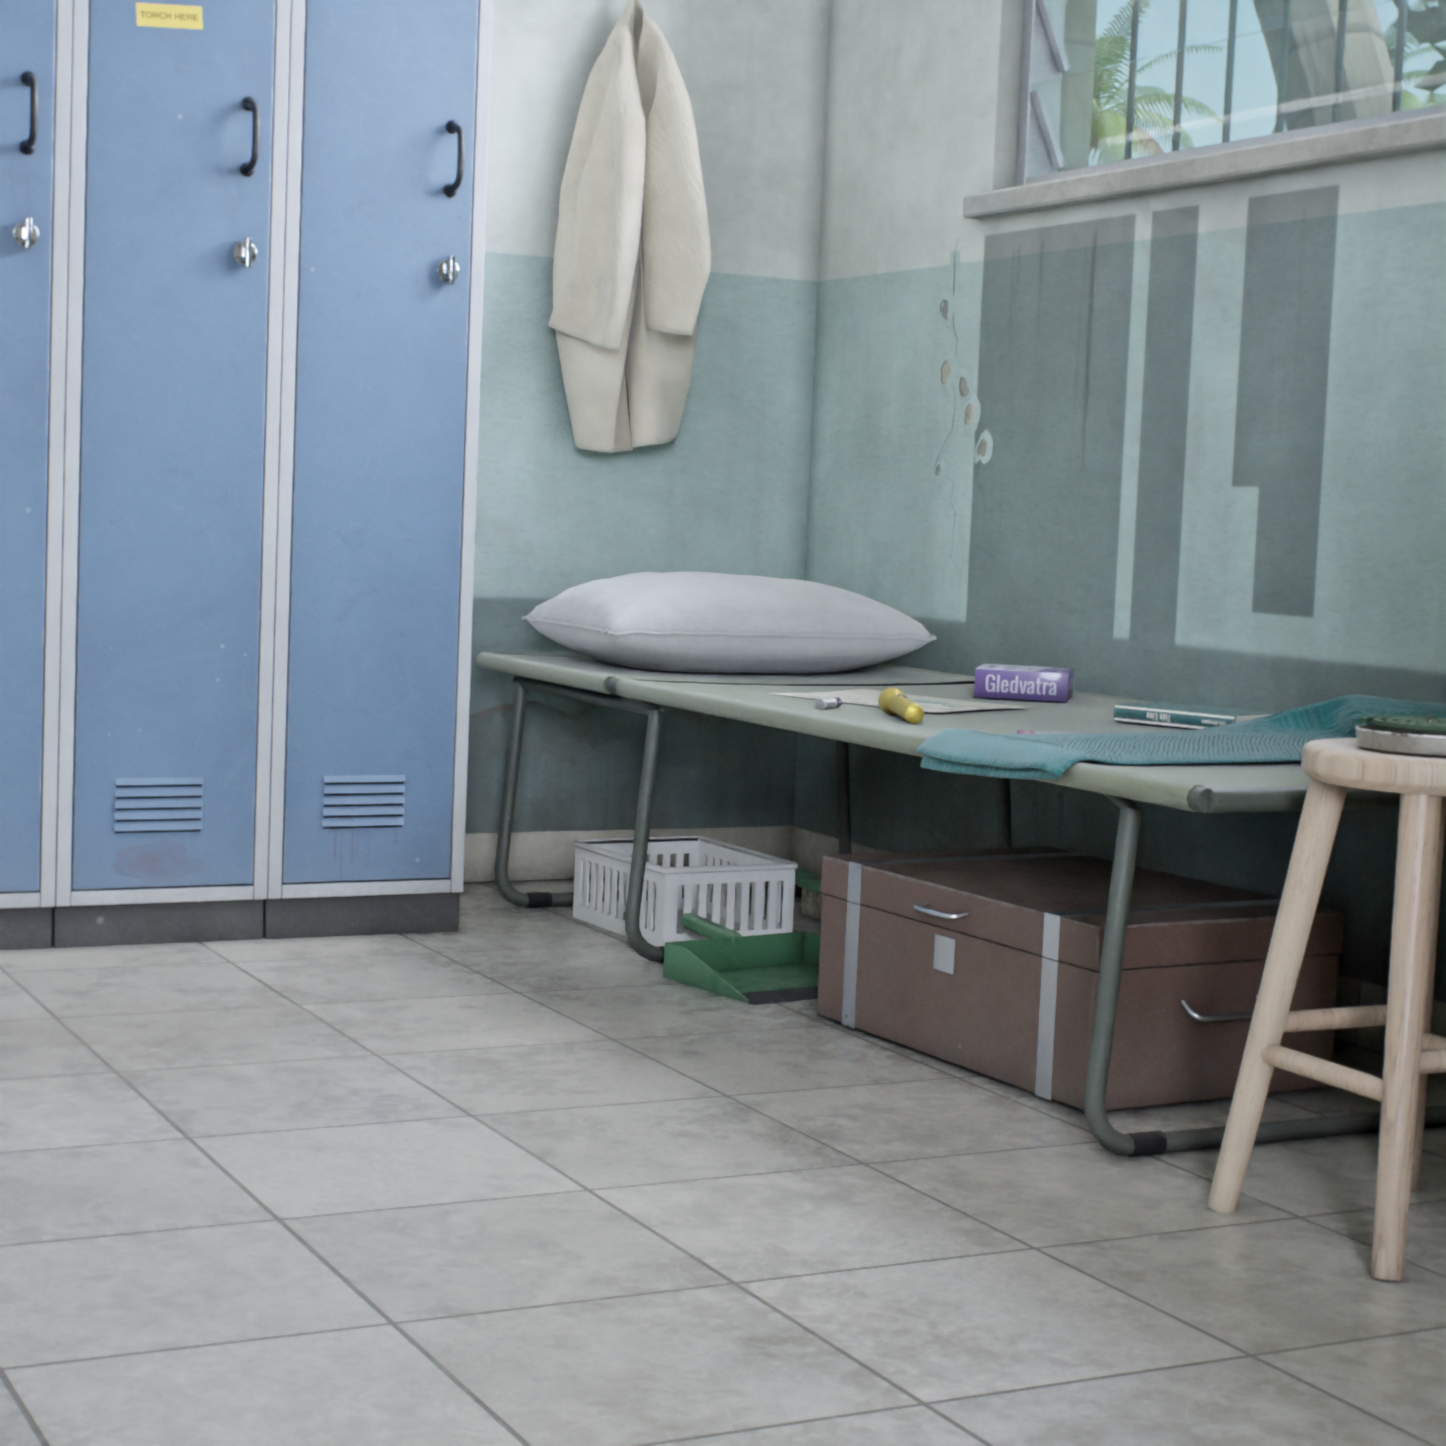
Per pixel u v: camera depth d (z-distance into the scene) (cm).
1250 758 267.3
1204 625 344.3
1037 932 279.8
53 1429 170.1
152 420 344.6
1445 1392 189.0
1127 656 360.0
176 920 353.8
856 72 428.6
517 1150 248.4
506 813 393.9
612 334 405.9
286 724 357.7
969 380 396.7
